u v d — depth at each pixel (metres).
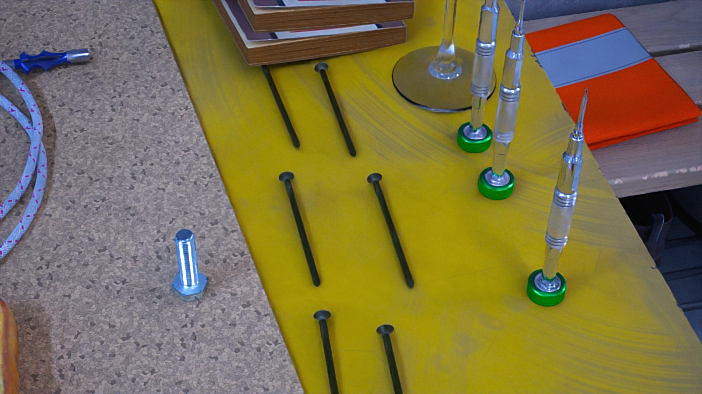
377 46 0.766
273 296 0.618
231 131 0.709
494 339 0.600
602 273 0.633
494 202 0.670
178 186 0.670
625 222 0.661
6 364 0.553
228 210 0.657
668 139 1.374
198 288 0.608
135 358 0.584
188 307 0.607
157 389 0.571
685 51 1.508
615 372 0.587
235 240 0.641
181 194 0.665
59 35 0.767
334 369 0.580
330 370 0.578
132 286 0.617
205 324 0.599
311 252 0.635
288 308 0.612
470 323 0.607
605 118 1.368
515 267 0.635
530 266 0.636
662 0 1.585
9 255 0.630
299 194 0.672
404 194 0.673
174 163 0.683
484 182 0.669
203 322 0.600
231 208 0.658
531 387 0.579
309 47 0.745
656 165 1.342
